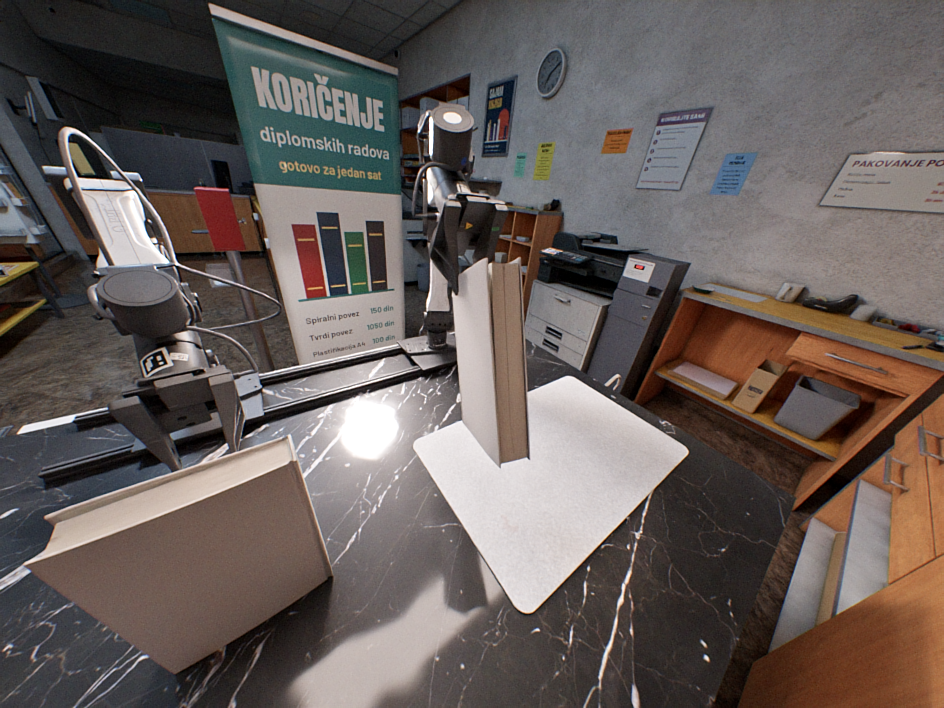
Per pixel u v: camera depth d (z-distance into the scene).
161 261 0.392
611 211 2.301
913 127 1.227
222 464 0.276
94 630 0.337
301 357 1.476
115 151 4.677
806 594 1.059
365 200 1.331
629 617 0.391
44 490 0.468
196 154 5.176
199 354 0.356
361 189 1.302
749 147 1.619
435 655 0.343
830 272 1.487
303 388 0.745
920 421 1.014
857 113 1.325
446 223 0.377
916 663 0.476
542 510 0.509
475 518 0.486
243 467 0.275
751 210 1.667
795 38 1.417
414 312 3.302
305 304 1.375
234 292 3.338
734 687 0.903
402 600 0.385
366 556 0.426
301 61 1.016
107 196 0.409
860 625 0.628
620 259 1.873
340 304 1.475
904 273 1.319
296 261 1.274
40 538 0.411
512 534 0.468
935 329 1.275
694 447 0.685
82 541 0.213
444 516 0.488
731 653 0.369
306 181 1.171
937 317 1.279
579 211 2.521
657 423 0.750
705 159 1.779
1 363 1.911
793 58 1.434
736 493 0.582
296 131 1.087
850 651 0.604
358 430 0.637
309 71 1.038
